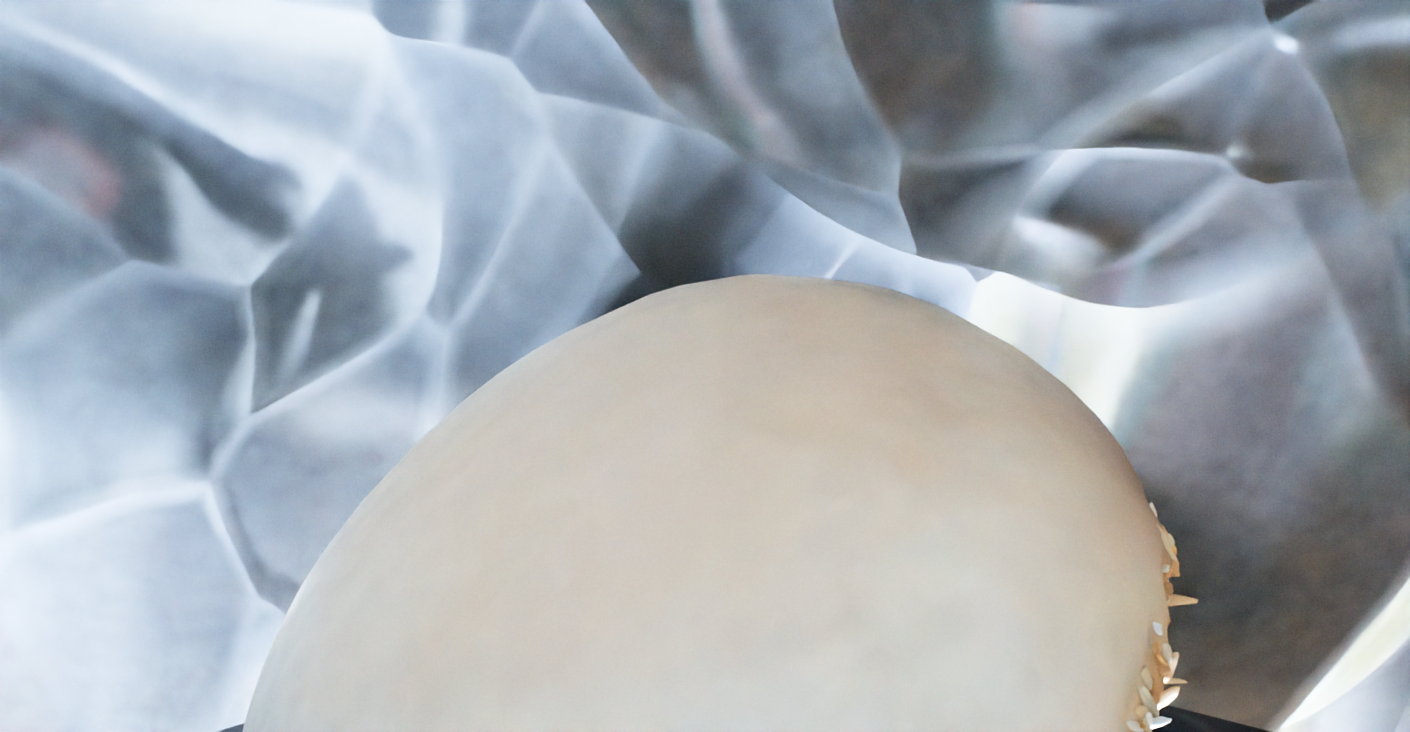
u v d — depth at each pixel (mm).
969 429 73
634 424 77
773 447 72
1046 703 66
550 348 90
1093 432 80
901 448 71
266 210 94
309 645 80
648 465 74
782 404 74
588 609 70
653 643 67
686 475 72
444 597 75
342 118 92
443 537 78
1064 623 68
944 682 65
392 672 74
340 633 78
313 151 93
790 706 65
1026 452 73
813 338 79
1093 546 71
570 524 73
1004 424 75
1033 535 70
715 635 67
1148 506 78
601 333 87
